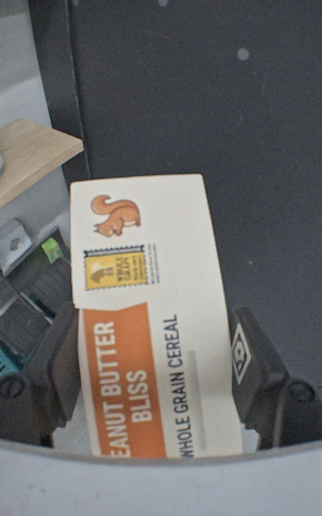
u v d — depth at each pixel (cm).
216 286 10.6
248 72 23.2
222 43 22.1
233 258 47.4
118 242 10.6
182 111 31.8
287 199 32.0
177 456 8.7
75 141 38.9
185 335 10.0
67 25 28.4
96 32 28.3
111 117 39.7
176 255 10.8
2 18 28.7
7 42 32.9
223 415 9.3
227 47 22.2
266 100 24.4
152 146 39.6
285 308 48.0
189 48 24.5
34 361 6.8
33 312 54.4
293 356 58.4
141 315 10.0
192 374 9.6
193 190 11.6
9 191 32.1
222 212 41.1
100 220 10.8
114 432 8.7
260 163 30.8
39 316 55.1
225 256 48.4
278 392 7.0
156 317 10.0
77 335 9.4
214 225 44.4
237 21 19.4
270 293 47.7
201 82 27.2
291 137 25.8
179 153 37.6
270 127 26.5
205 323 10.2
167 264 10.6
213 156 34.4
